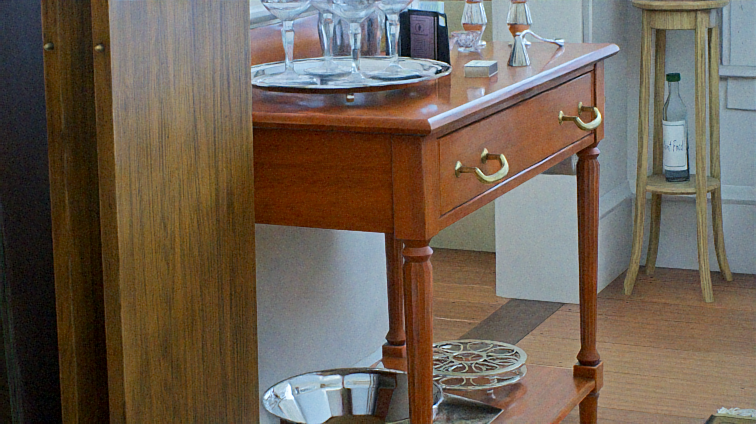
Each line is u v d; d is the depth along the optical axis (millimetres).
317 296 2782
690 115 4346
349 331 2906
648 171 4426
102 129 1750
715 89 4158
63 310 1821
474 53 2632
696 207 4095
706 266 4100
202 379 1965
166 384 1889
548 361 3667
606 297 4165
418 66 2341
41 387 1917
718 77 4154
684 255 4412
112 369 1810
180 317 1905
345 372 2495
